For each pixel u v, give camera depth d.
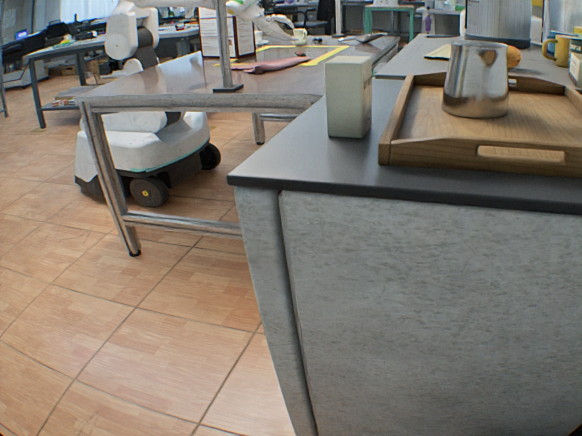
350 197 0.435
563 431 0.626
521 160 0.433
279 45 1.979
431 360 0.553
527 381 0.546
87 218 1.922
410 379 0.588
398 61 1.031
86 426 0.879
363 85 0.498
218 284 1.509
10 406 0.842
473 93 0.561
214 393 1.070
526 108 0.627
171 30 2.719
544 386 0.547
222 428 0.957
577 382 0.531
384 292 0.497
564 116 0.597
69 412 0.914
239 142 2.753
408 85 0.671
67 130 3.188
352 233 0.458
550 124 0.561
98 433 0.865
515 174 0.440
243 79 1.313
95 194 2.011
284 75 1.343
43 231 1.812
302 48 1.862
